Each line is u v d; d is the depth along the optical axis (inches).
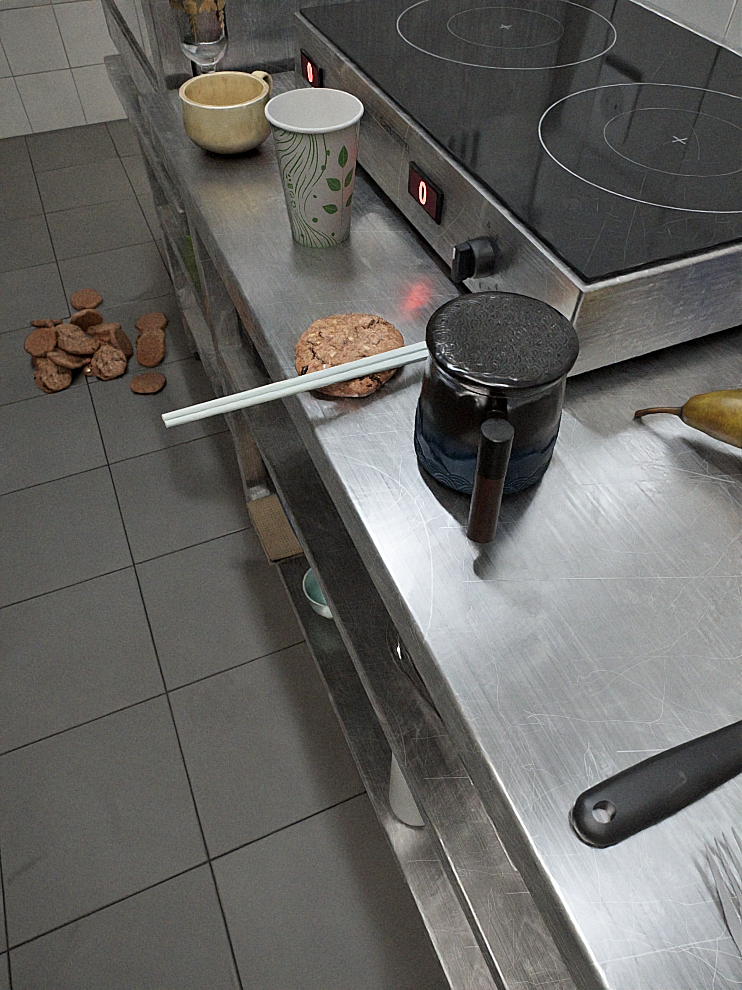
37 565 57.70
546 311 16.30
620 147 22.14
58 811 45.67
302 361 20.36
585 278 17.67
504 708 14.40
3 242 88.15
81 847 44.32
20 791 46.44
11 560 57.99
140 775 47.14
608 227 19.14
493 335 15.67
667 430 19.48
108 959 40.60
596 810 13.16
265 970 40.31
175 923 41.76
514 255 19.85
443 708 15.32
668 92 24.85
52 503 61.82
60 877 43.25
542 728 14.14
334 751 48.25
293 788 46.68
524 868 13.35
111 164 101.25
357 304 23.06
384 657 30.48
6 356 74.32
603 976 11.54
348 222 25.09
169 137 30.60
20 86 102.26
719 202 20.02
